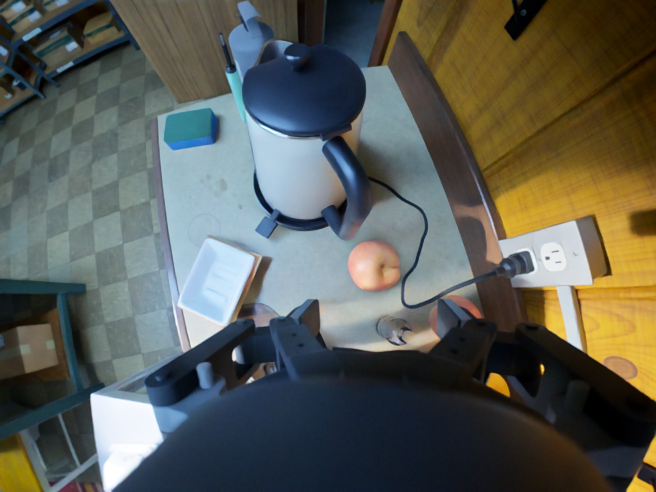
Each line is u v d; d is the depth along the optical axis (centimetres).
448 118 34.1
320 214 35.7
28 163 137.7
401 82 42.5
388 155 42.0
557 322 25.3
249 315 37.8
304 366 5.7
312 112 18.5
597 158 16.5
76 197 133.8
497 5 19.6
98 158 137.7
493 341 7.8
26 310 122.6
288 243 39.5
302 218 36.5
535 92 20.5
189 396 6.6
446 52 30.8
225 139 42.1
